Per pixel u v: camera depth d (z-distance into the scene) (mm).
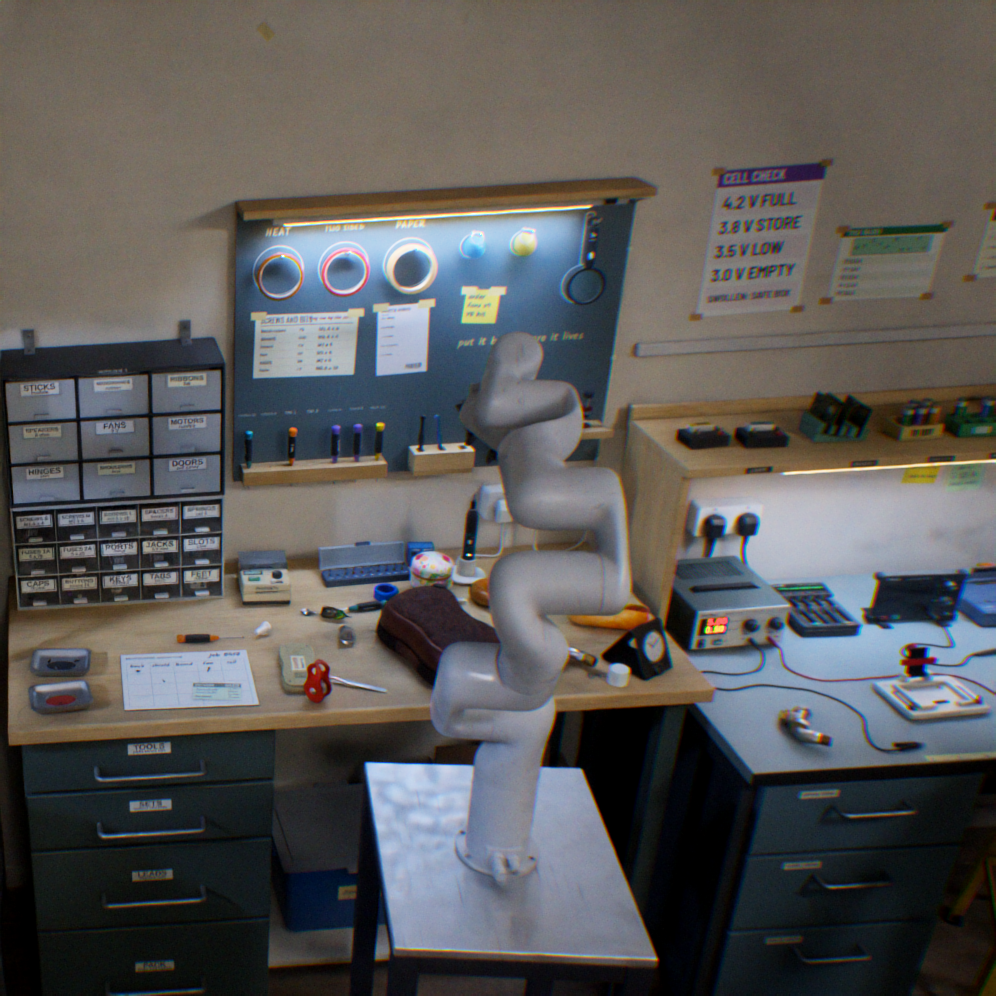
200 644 2588
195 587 2766
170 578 2718
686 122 2483
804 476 2838
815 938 2534
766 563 2936
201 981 2674
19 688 2481
